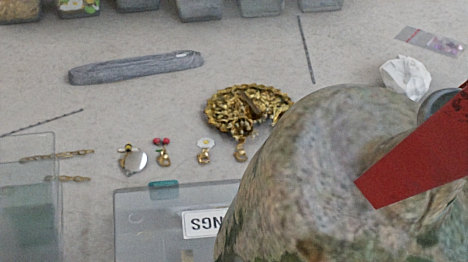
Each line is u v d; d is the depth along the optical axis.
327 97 0.350
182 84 1.049
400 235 0.333
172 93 1.039
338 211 0.329
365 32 1.109
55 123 1.009
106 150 0.976
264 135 0.985
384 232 0.332
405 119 0.357
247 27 1.122
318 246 0.324
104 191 0.933
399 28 1.112
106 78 1.053
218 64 1.073
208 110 1.007
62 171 0.955
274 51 1.087
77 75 1.051
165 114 1.014
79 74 1.051
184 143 0.980
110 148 0.978
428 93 1.026
